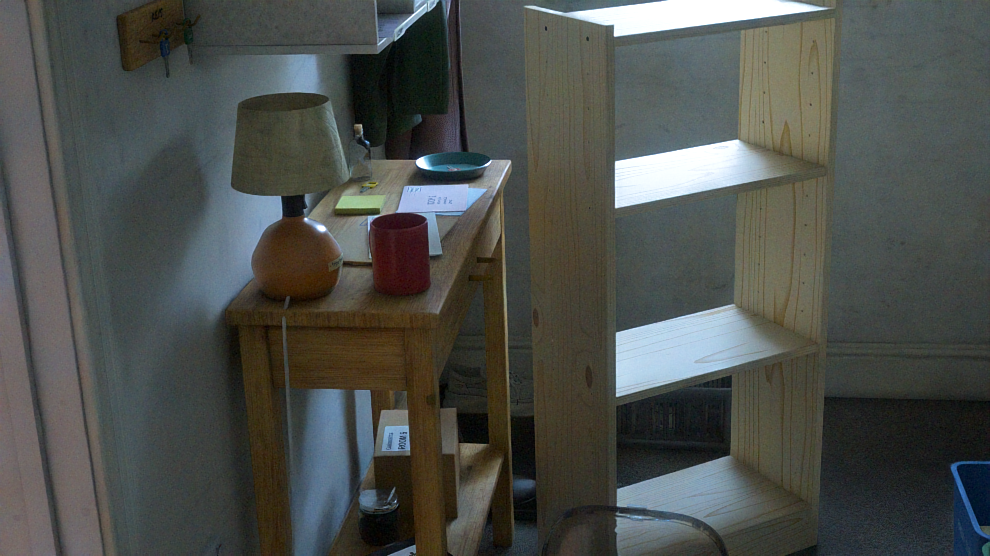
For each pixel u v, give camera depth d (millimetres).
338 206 2361
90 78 1544
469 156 2628
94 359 1534
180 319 1828
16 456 1562
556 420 2659
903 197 3337
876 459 3186
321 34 1810
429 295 1963
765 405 2879
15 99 1422
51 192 1451
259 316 1932
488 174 2565
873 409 3437
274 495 2046
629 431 3267
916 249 3374
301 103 1978
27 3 1392
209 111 1928
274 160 1866
